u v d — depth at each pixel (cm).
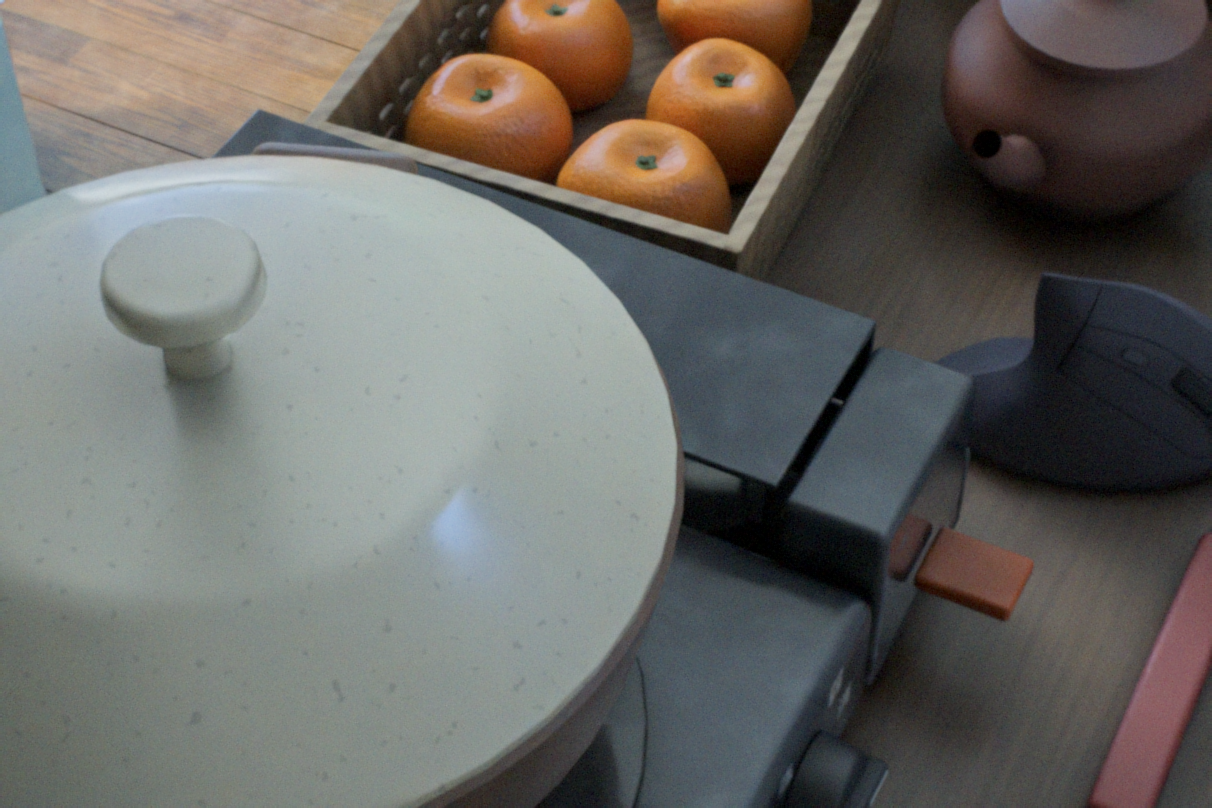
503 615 50.9
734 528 75.6
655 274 73.4
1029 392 77.6
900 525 67.0
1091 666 73.8
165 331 50.1
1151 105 83.2
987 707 72.8
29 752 48.8
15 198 130.7
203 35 167.4
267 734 48.8
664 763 63.6
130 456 51.5
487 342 54.5
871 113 92.9
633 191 82.0
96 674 48.9
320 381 53.0
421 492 51.2
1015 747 71.7
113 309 50.5
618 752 63.4
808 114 83.6
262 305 54.7
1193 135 84.0
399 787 49.1
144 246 51.5
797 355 70.8
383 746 49.2
